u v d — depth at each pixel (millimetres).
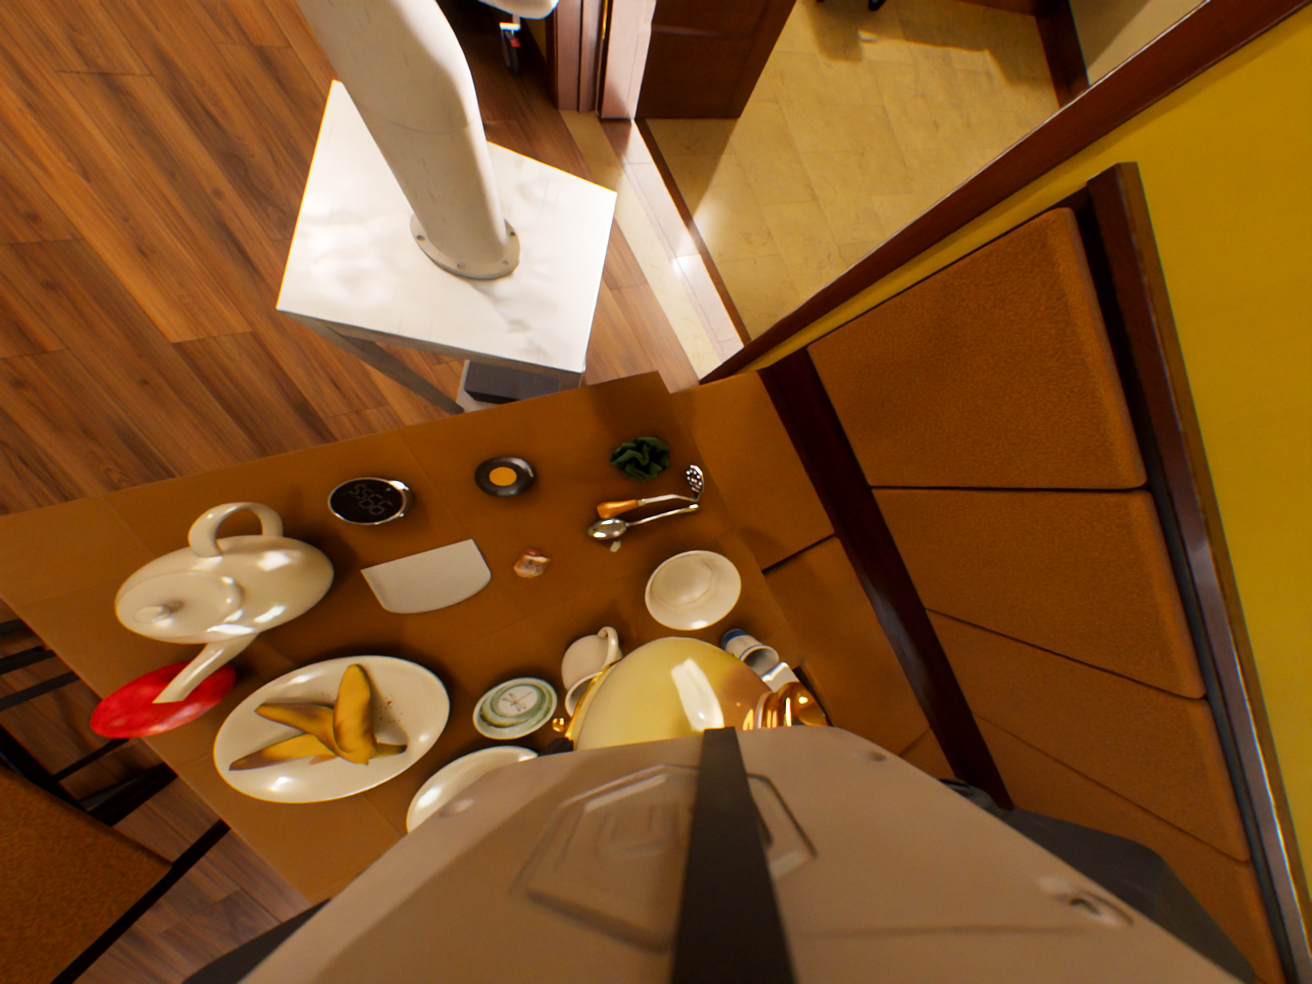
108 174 774
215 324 835
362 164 342
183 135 815
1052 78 2097
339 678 315
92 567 271
